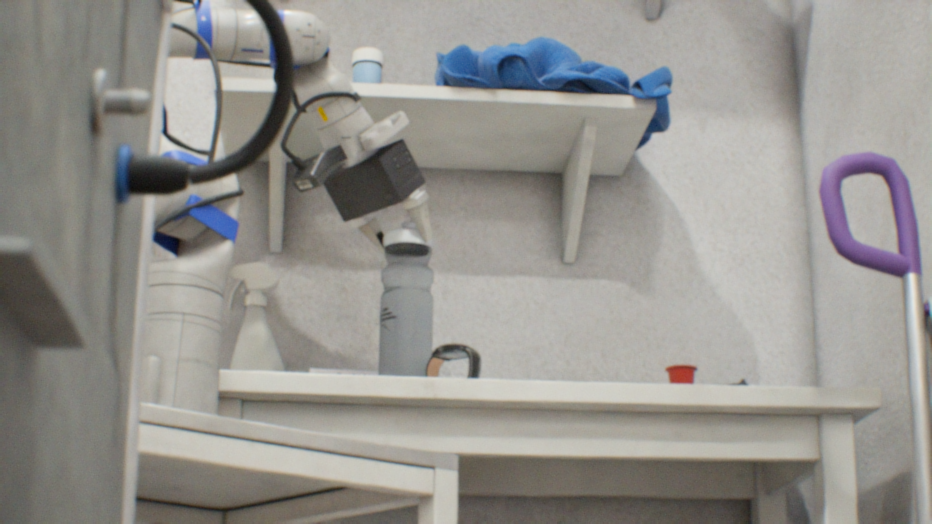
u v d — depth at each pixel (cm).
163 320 152.7
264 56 196.6
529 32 251.3
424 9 250.8
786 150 249.0
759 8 257.1
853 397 192.6
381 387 187.2
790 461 195.2
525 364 233.3
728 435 193.8
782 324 239.3
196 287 154.5
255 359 220.1
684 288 239.7
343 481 139.5
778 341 238.4
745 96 251.4
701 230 243.1
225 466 132.5
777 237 244.0
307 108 201.8
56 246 51.4
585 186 228.4
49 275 40.2
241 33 194.8
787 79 253.3
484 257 238.1
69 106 52.6
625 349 235.6
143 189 65.3
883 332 207.1
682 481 223.5
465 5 251.7
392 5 250.5
